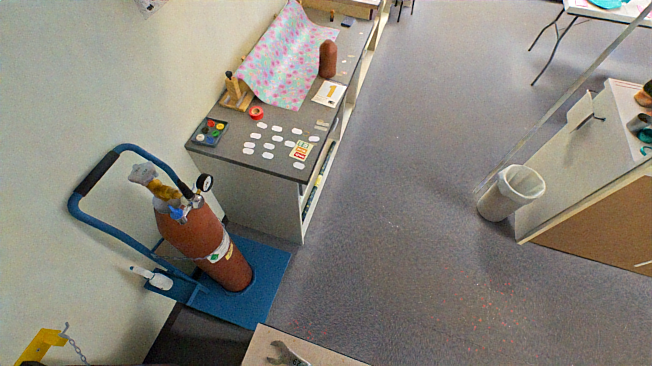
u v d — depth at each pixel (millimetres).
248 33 1567
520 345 1629
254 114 1370
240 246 1772
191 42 1171
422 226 2001
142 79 995
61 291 925
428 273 1832
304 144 1313
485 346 1624
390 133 2442
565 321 1698
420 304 1735
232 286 1514
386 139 2407
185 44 1143
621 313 1726
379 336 1642
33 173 753
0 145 671
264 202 1537
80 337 1050
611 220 1532
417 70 2883
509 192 1734
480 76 2850
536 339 1646
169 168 1020
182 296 1171
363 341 1628
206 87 1347
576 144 1632
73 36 753
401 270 1839
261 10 1630
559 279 1825
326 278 1806
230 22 1385
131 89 964
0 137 667
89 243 975
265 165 1251
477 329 1669
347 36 1763
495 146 2386
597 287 1803
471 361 1585
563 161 1701
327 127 1372
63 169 824
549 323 1691
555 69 2925
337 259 1870
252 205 1627
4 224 723
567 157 1676
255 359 807
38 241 813
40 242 819
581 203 1477
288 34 1645
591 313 1723
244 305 1596
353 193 2130
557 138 1822
